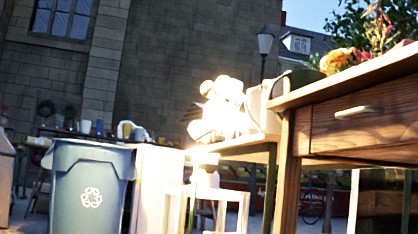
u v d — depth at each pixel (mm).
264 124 1632
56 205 3040
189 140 13512
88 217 3018
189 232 2251
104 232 3082
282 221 1100
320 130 1011
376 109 793
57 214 3020
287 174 1124
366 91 859
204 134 2609
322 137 997
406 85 745
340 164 2032
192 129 2617
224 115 2367
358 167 1890
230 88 2418
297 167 1136
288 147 1136
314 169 2257
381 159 1053
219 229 2761
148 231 3690
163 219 2637
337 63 1864
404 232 1516
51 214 3043
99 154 3093
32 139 4370
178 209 2340
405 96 743
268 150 1398
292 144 1141
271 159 1392
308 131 1066
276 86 1630
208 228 6046
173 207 3878
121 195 3275
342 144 913
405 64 707
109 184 3140
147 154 3760
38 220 4297
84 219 3005
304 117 1098
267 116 1627
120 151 3216
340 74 862
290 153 1135
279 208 1119
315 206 11800
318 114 1032
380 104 809
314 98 1020
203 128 2617
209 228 6048
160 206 3793
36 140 4382
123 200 3303
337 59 1891
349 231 2711
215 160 2607
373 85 858
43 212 5005
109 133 5153
